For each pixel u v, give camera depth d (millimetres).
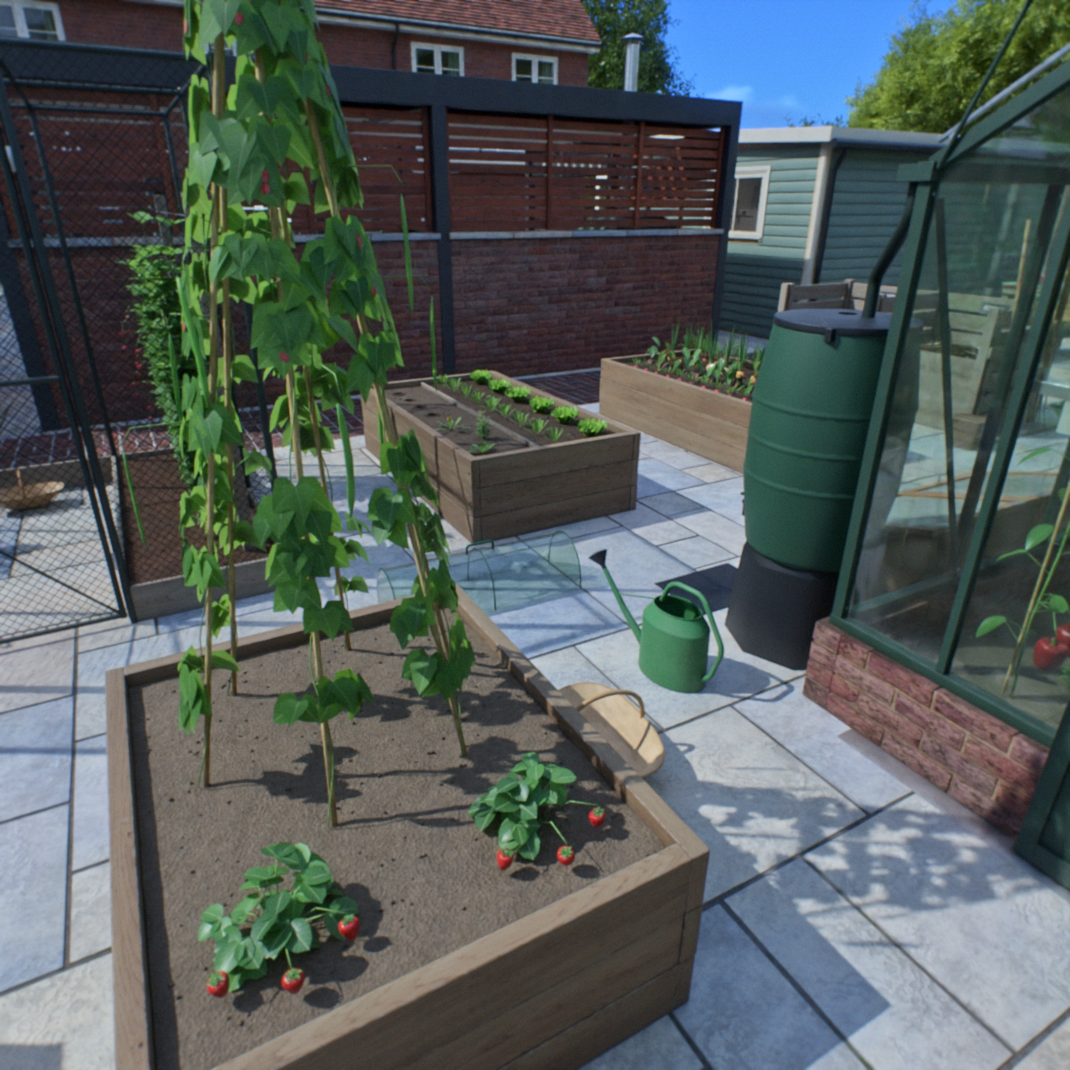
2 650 2777
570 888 1342
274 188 1157
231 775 1602
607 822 1486
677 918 1413
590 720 2361
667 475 4601
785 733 2356
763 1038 1494
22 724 2383
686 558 3522
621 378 5563
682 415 5019
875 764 2228
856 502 2222
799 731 2365
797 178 8446
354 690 1387
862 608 2424
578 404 6229
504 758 1660
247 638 2036
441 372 6805
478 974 1169
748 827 2000
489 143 6360
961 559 2603
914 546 2766
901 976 1615
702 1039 1491
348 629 1355
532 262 6846
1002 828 1977
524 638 2867
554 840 1446
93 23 12509
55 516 3964
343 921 1219
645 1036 1496
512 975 1214
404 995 1119
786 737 2339
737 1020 1527
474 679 1932
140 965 1162
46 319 2454
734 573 3367
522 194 6669
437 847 1429
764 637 2713
